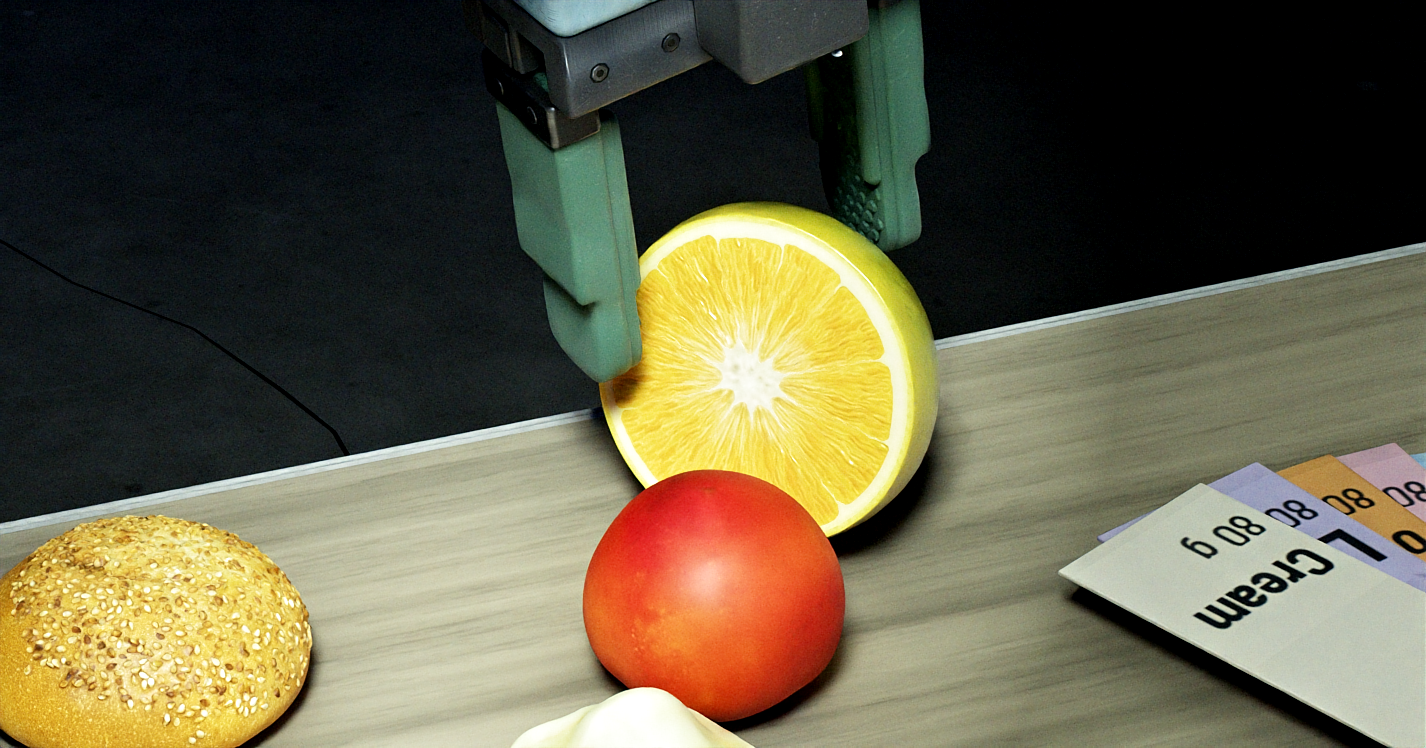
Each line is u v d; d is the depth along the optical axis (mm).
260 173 2934
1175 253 2749
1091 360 923
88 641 788
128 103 3053
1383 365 914
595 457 897
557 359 2663
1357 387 905
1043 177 2863
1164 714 794
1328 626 795
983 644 821
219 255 2822
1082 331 936
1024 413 903
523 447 902
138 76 3095
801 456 836
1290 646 789
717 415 846
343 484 892
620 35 775
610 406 861
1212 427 893
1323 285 949
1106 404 905
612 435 863
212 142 2985
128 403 2641
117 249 2838
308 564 863
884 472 825
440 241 2823
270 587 806
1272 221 2784
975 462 885
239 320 2735
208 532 816
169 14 3197
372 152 2955
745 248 833
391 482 892
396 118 3005
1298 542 823
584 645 829
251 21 3177
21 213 2897
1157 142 2904
